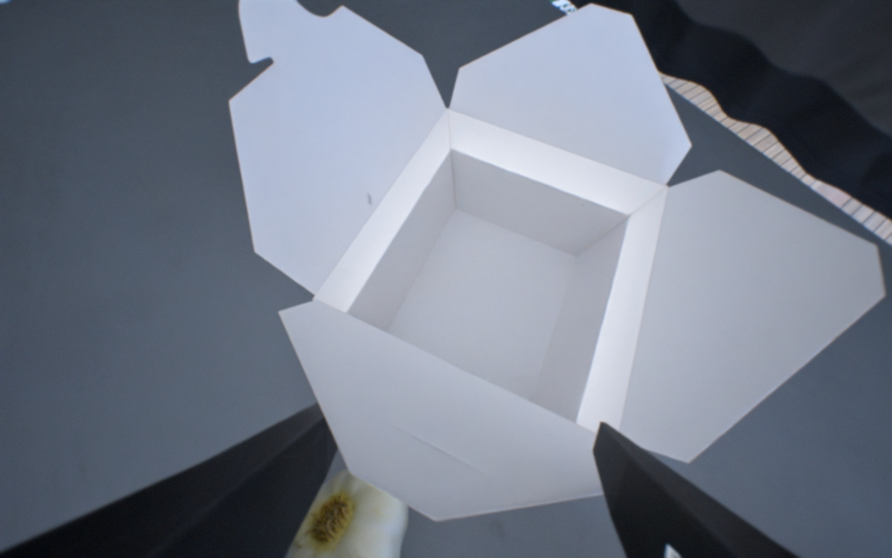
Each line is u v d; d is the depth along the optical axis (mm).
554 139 165
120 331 179
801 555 150
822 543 152
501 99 165
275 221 109
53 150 232
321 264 125
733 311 104
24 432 157
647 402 107
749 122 279
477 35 319
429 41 311
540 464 83
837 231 96
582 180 173
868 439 173
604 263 175
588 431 108
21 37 285
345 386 83
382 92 139
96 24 298
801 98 251
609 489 79
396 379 95
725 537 51
